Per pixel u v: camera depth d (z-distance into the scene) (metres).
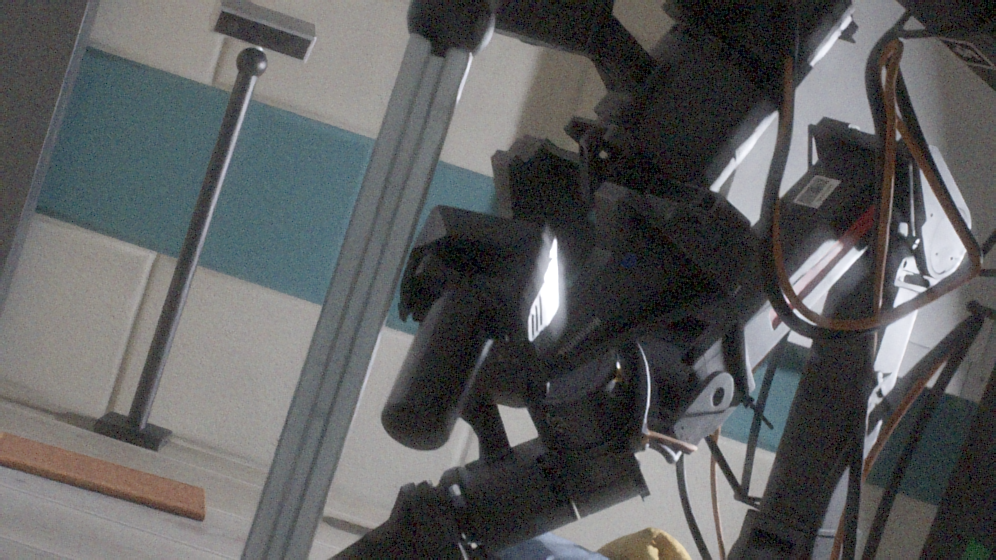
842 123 1.362
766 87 0.799
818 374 1.401
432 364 0.733
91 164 2.294
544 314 0.775
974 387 2.152
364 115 2.283
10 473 1.488
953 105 2.132
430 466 2.301
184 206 2.294
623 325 0.771
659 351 1.227
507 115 2.279
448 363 0.734
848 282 1.395
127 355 2.307
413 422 0.725
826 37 0.809
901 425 2.284
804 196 1.317
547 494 1.191
